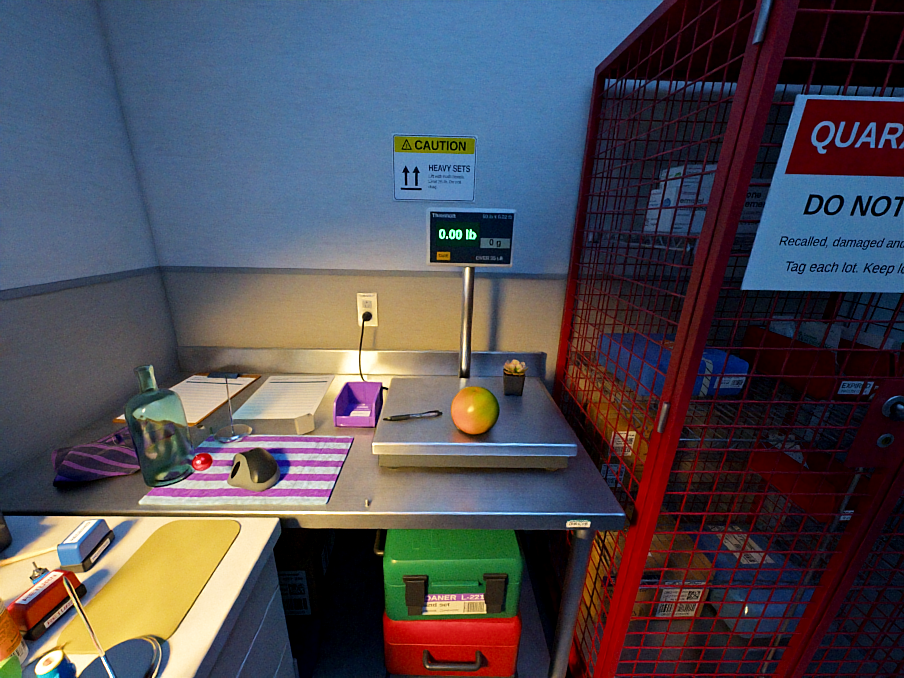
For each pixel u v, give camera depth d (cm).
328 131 105.0
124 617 45.6
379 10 95.9
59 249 86.2
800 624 83.3
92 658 41.6
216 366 122.9
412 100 102.7
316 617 106.8
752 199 89.8
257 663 58.9
